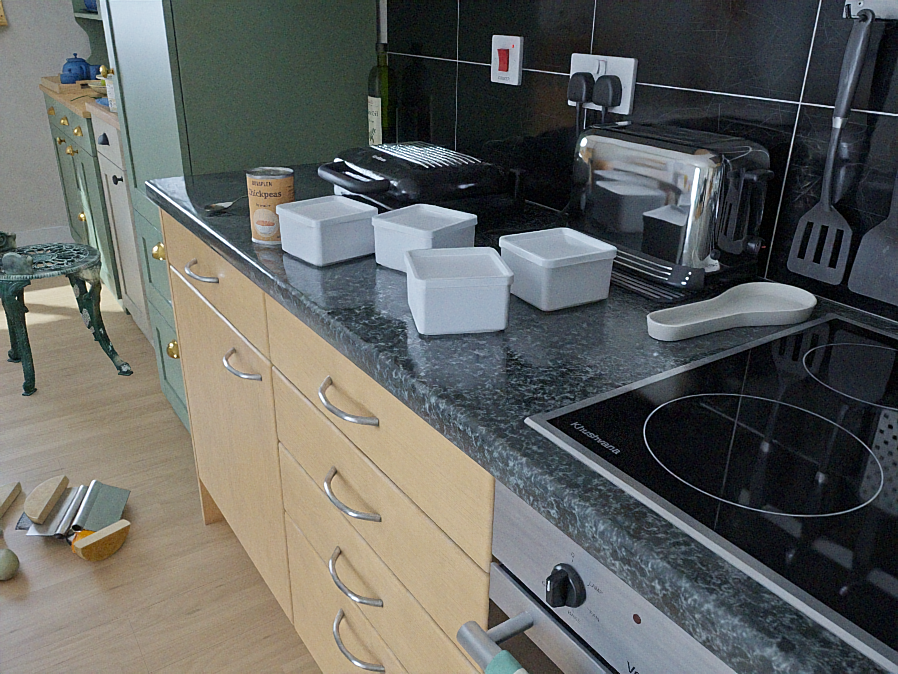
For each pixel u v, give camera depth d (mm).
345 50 1798
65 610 1697
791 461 646
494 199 1290
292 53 1730
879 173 925
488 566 775
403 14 1722
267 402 1284
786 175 1028
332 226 1088
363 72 1843
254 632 1649
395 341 869
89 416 2481
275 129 1770
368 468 978
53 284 3604
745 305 979
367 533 1031
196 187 1556
